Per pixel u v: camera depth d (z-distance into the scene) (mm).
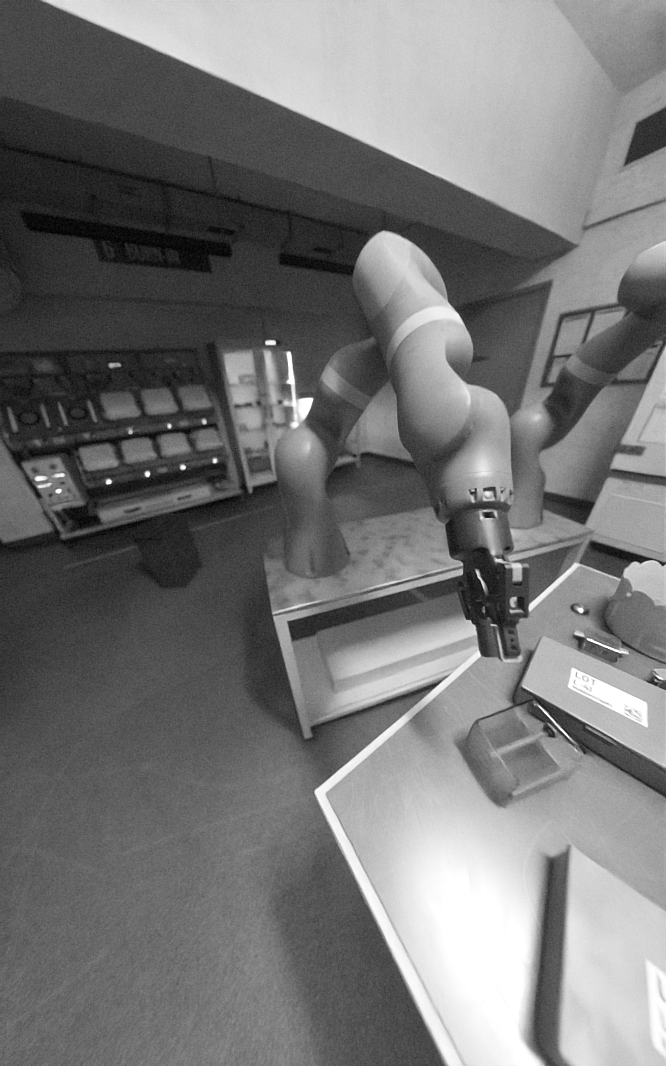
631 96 1839
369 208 2967
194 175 2319
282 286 3474
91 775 1093
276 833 917
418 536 1056
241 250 3102
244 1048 603
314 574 863
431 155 1346
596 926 232
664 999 201
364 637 1318
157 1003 656
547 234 2076
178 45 810
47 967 707
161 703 1346
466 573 344
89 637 1760
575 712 385
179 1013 643
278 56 932
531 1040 214
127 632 1780
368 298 468
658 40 1544
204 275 3017
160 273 2818
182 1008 649
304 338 4022
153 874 848
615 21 1448
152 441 3181
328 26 966
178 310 3125
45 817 983
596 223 2149
